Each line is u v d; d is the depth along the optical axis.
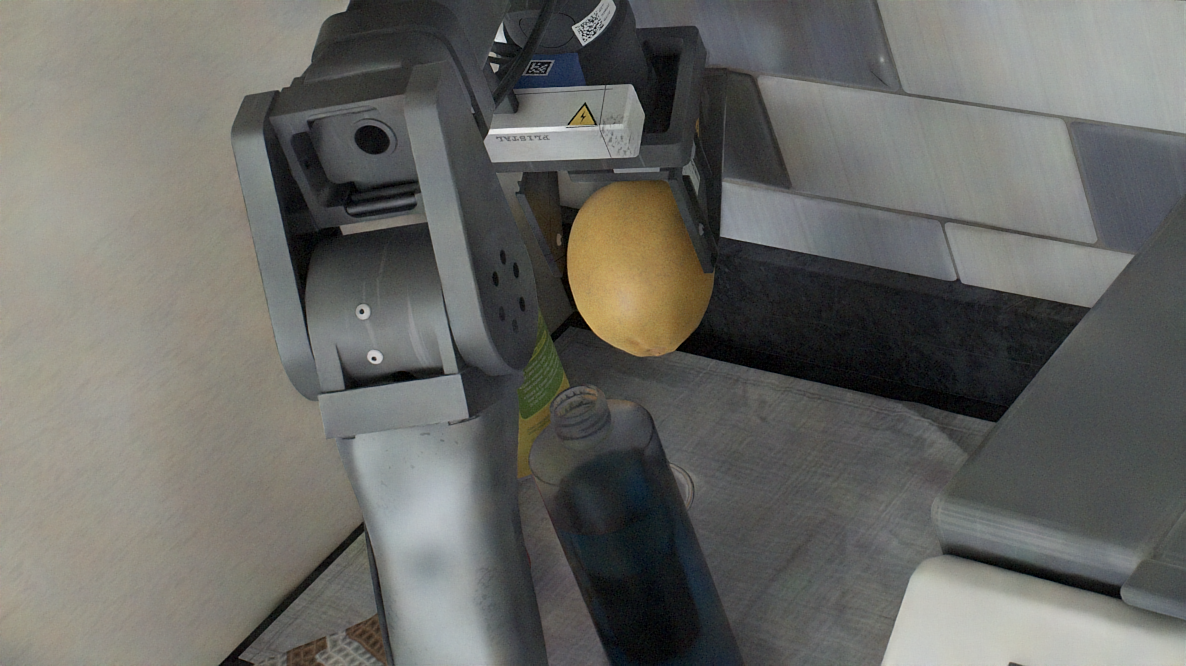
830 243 1.599
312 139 1.130
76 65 1.454
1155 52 1.373
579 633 1.501
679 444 1.615
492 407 1.115
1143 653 0.952
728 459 1.591
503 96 1.190
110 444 1.495
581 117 1.315
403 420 1.100
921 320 1.565
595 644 1.490
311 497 1.609
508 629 1.111
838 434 1.583
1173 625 0.954
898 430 1.569
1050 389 1.057
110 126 1.475
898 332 1.583
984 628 0.988
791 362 1.654
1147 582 0.956
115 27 1.471
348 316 1.103
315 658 1.508
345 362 1.108
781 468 1.572
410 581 1.113
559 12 1.333
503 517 1.120
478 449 1.103
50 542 1.470
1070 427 1.035
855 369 1.625
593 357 1.711
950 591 1.001
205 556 1.553
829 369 1.638
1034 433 1.038
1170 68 1.373
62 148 1.452
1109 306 1.090
